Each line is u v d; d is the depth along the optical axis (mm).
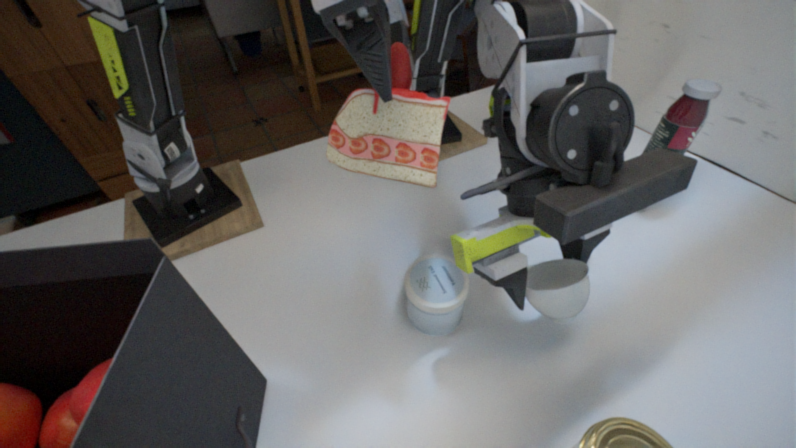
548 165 252
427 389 406
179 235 565
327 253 558
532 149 261
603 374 412
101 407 184
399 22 283
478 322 464
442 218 606
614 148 220
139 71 400
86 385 293
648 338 441
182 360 257
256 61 3063
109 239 596
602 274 512
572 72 255
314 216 620
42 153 1478
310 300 497
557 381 408
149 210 599
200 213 579
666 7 672
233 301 500
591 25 258
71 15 1188
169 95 463
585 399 393
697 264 519
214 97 2579
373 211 624
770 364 414
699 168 681
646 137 764
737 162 661
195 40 3526
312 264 543
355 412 392
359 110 267
